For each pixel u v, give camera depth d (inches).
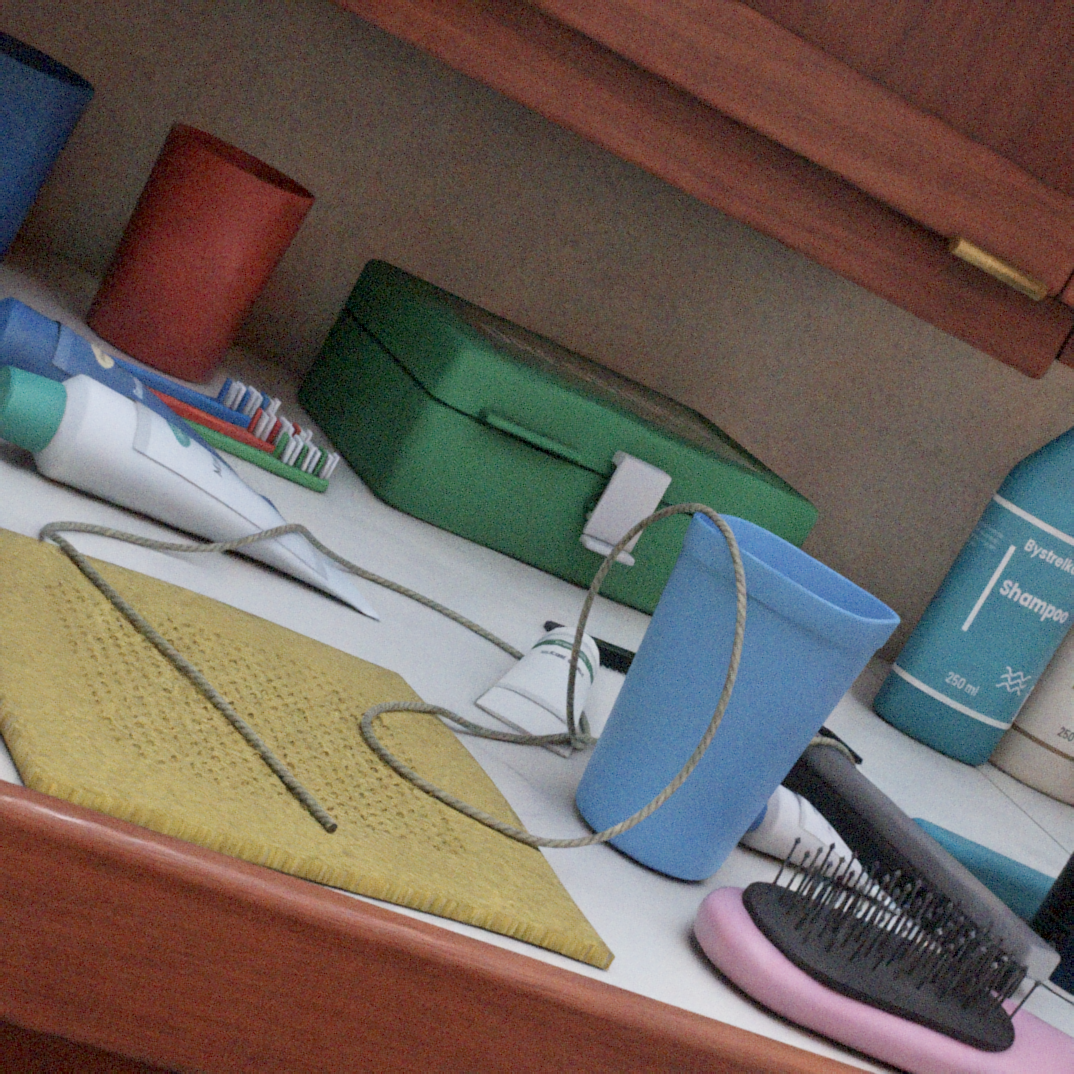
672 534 42.11
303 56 45.23
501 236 46.94
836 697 28.93
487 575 39.05
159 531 31.53
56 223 45.20
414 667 31.83
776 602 27.81
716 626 28.16
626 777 28.71
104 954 19.68
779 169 38.29
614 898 27.29
